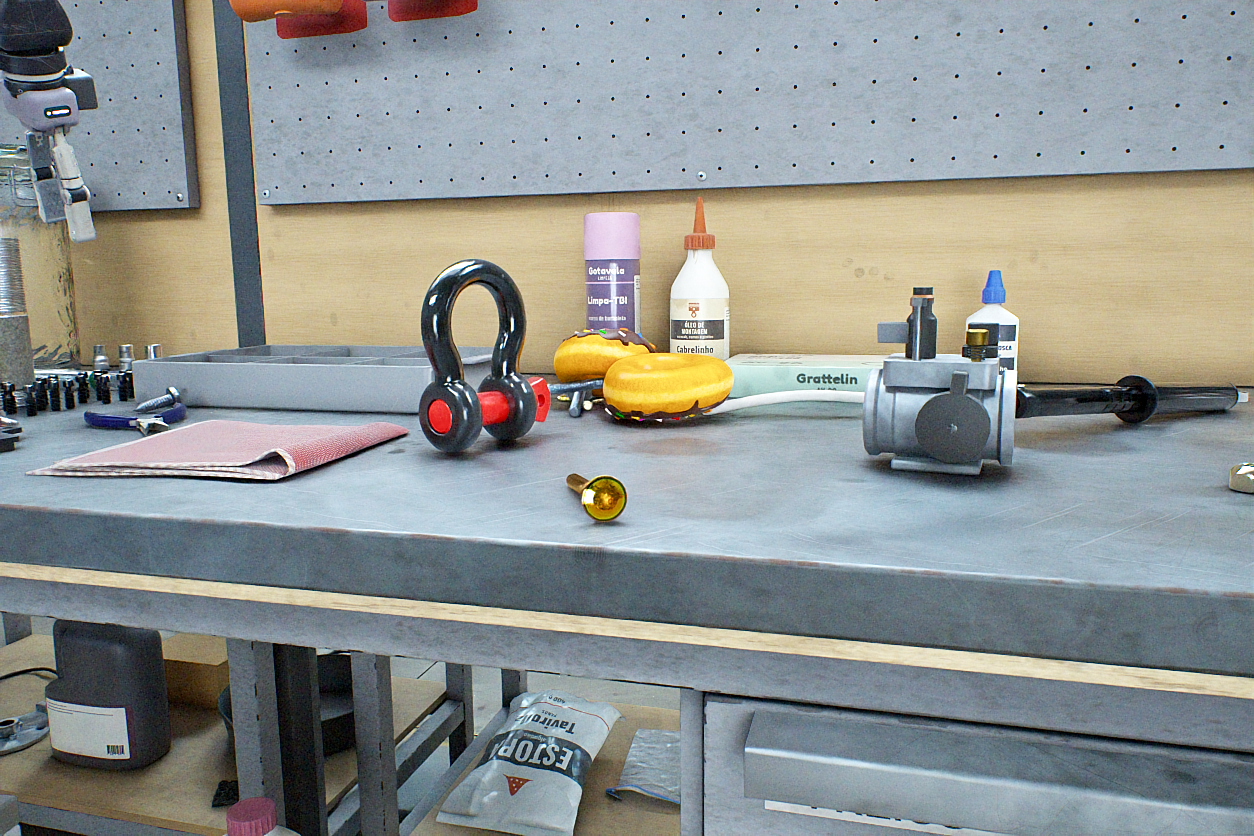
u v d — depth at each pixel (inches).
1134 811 13.94
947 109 34.73
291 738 48.58
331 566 16.64
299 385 30.90
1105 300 35.01
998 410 19.58
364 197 41.83
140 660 60.69
